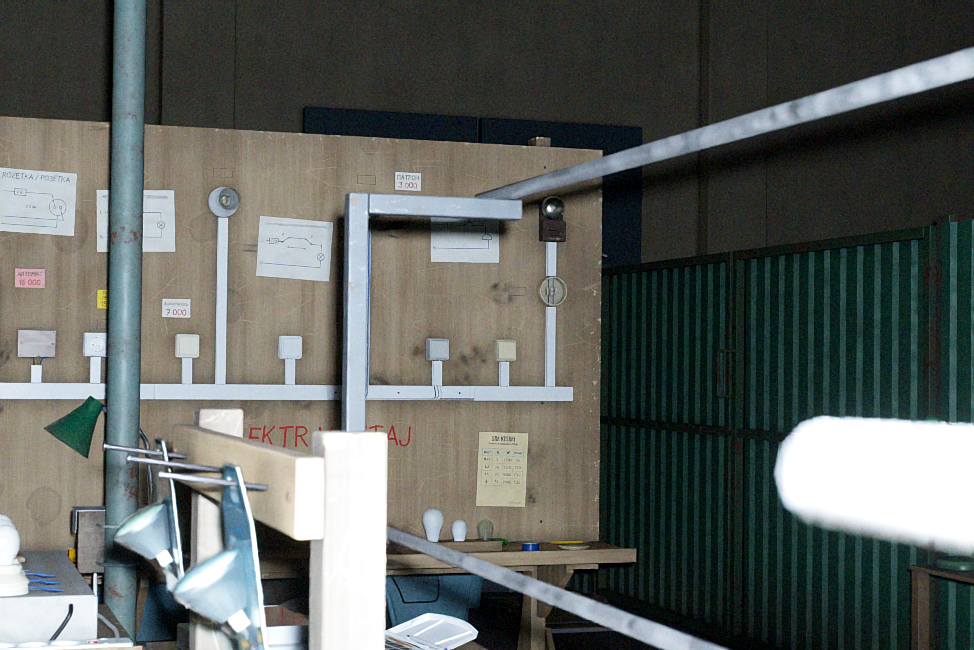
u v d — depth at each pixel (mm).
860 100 1050
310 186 4605
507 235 4786
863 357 6453
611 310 8788
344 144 4638
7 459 4336
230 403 4523
